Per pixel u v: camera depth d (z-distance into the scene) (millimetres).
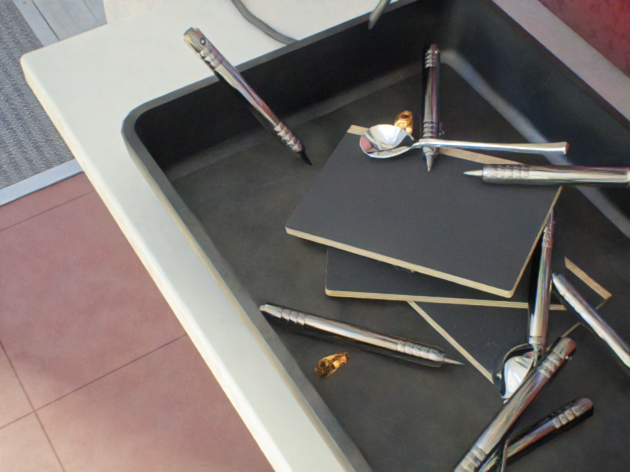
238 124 628
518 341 540
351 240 556
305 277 572
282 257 581
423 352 528
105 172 624
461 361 539
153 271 588
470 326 546
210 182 617
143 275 1331
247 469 1158
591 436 512
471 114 661
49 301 1301
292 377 466
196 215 600
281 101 637
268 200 609
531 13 706
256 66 604
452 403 523
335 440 446
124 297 1308
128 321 1284
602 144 598
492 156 637
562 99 615
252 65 604
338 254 568
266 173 623
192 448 1173
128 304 1301
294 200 609
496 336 542
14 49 1605
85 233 1374
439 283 557
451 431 512
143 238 591
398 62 678
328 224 568
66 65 686
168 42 704
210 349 545
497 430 481
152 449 1171
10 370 1234
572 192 619
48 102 666
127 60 691
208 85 592
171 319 1288
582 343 548
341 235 560
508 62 647
